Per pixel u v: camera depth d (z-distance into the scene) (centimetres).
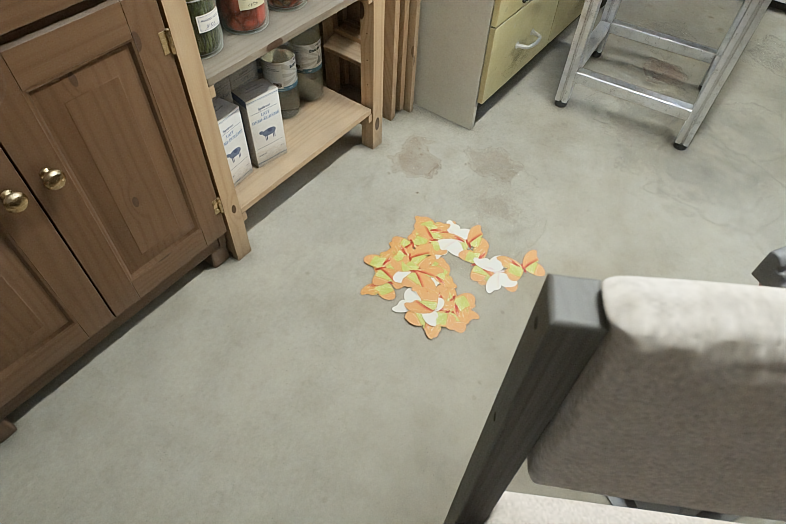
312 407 116.1
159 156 103.5
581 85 194.5
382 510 103.8
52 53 78.2
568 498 106.4
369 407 116.5
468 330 129.4
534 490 107.1
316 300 133.1
